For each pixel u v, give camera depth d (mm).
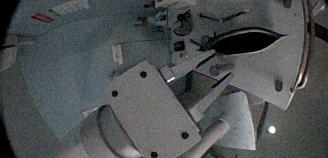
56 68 566
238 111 421
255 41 163
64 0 178
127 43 1017
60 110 683
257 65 229
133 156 68
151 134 73
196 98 1714
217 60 351
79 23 591
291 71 134
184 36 467
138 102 79
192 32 416
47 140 402
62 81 655
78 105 854
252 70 248
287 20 98
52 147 437
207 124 637
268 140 768
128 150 64
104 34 820
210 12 305
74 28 575
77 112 859
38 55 338
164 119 78
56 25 376
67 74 683
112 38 892
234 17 239
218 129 458
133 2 595
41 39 313
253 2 162
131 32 991
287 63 141
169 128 76
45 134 411
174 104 81
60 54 561
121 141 62
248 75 264
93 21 683
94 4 418
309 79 296
